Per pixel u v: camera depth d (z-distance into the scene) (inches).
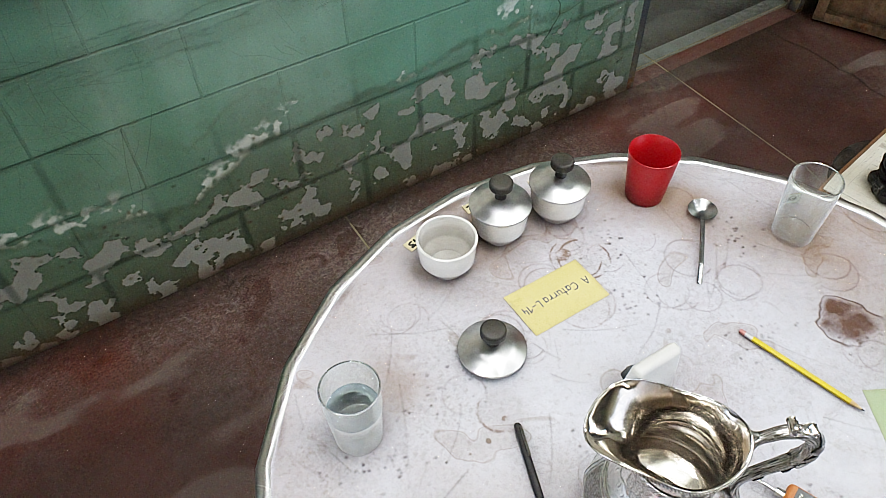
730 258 42.43
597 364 37.99
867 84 109.53
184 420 75.53
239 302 85.17
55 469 72.31
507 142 102.09
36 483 71.41
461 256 39.60
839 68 112.16
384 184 93.96
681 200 45.46
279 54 73.31
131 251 78.99
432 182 97.48
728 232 43.72
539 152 100.96
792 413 36.04
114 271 79.47
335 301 40.86
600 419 27.13
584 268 42.05
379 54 80.12
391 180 94.19
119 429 74.99
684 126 104.01
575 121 105.06
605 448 26.19
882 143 64.65
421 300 40.81
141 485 71.12
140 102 68.51
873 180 60.71
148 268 81.77
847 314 39.77
